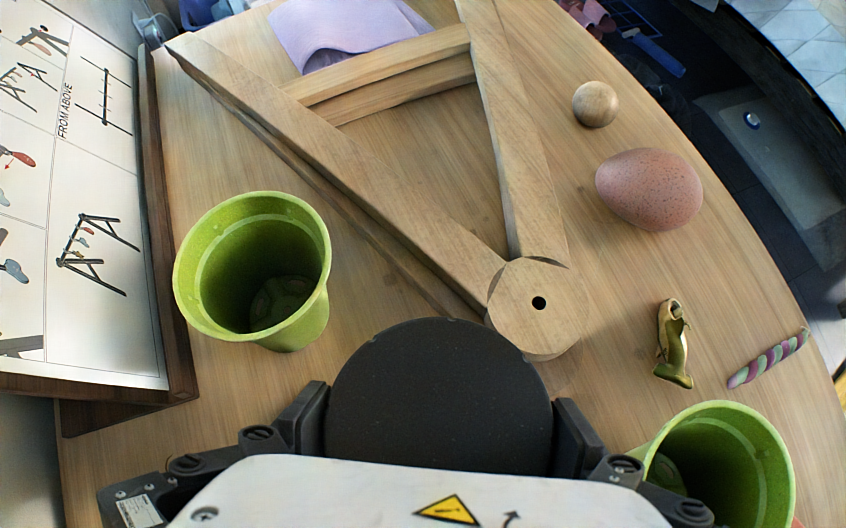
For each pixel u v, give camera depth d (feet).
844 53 1.587
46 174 0.966
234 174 1.250
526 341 0.781
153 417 1.026
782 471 0.451
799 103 2.310
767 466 0.483
